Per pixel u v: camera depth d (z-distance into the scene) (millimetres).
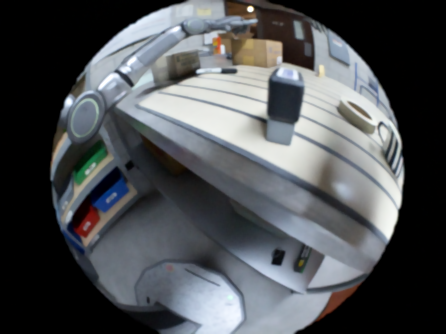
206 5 756
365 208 105
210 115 223
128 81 213
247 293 703
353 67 1137
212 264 852
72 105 117
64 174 698
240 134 187
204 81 358
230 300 503
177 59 371
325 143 171
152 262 842
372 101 1253
